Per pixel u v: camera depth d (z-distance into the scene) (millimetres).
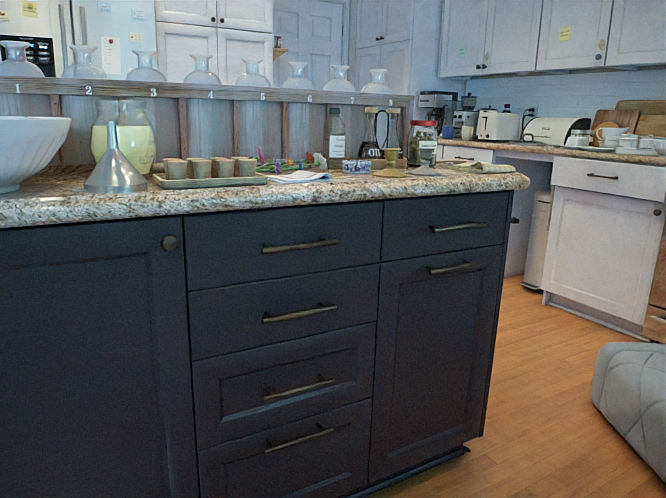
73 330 819
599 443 1617
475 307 1329
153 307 877
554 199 2678
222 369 974
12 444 811
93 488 902
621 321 2512
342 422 1173
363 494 1368
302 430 1116
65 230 771
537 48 3005
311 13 4120
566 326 2564
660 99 2696
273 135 1223
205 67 3186
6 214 696
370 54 4070
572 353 2261
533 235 3041
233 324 963
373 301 1131
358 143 1353
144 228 833
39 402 818
